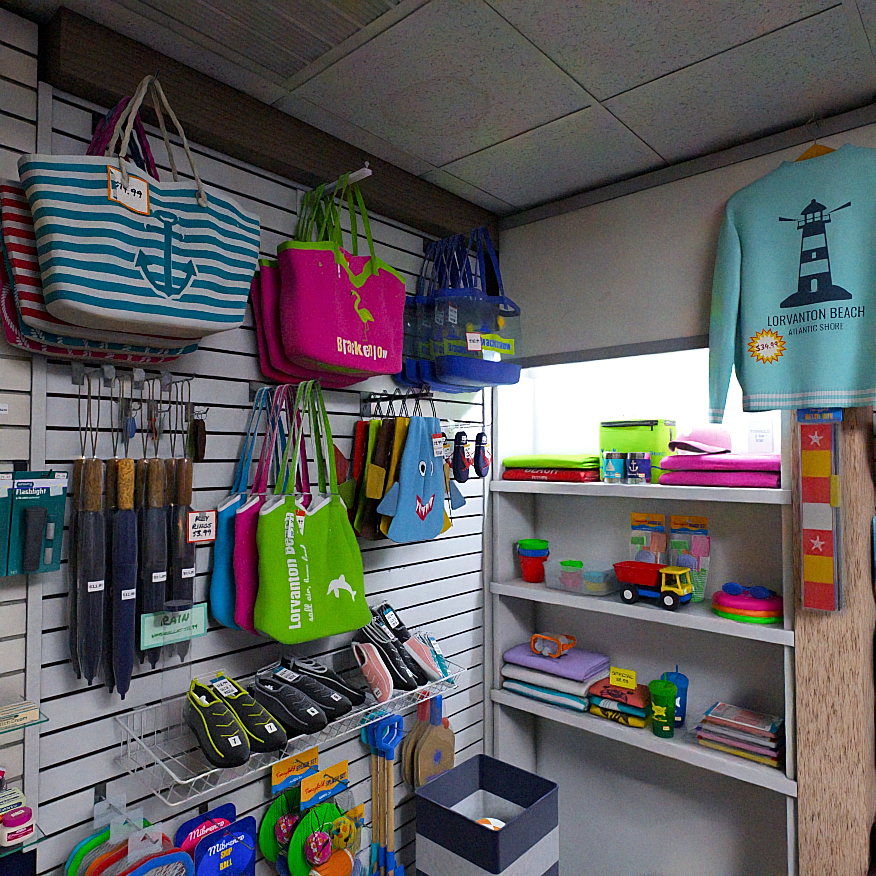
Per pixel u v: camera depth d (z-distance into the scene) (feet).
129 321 4.143
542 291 8.083
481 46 5.094
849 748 5.830
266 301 5.685
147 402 5.242
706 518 7.430
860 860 5.754
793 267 5.945
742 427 7.405
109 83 4.816
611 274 7.454
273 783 5.817
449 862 6.462
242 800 5.815
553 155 6.928
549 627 9.065
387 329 6.055
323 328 5.498
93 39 4.737
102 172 4.041
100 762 4.913
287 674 5.491
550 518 9.097
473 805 7.563
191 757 5.023
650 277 7.136
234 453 5.829
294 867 5.499
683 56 5.214
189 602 4.670
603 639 8.506
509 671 8.421
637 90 5.660
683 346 6.850
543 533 9.169
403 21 4.763
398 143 6.672
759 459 6.521
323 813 5.482
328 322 5.531
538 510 9.235
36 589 4.594
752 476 6.551
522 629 8.978
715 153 6.668
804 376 5.844
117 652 4.663
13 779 4.518
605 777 8.440
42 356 4.654
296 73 5.434
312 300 5.459
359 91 5.722
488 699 8.542
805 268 5.862
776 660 7.108
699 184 6.797
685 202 6.893
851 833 5.804
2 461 4.510
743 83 5.583
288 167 6.096
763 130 6.387
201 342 5.611
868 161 5.562
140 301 4.170
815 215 5.818
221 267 4.610
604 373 8.590
